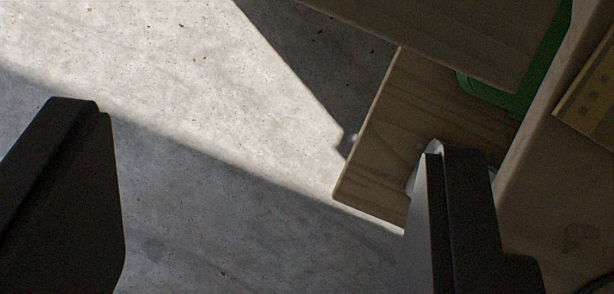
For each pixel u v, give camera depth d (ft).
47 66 3.972
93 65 3.968
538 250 1.115
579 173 1.092
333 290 4.180
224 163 4.055
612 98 1.052
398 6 0.923
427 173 0.260
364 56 3.938
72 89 3.993
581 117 1.057
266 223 4.114
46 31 3.938
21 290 0.222
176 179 4.075
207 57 3.951
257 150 4.039
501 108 2.593
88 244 0.282
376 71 3.951
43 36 3.943
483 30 0.927
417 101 2.593
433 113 2.600
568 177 1.094
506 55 0.932
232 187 4.079
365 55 3.937
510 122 2.602
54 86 3.991
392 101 2.594
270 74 3.963
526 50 0.931
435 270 0.219
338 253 4.139
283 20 3.910
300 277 4.168
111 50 3.952
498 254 0.221
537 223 1.107
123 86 3.986
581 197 1.099
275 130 4.018
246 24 3.916
